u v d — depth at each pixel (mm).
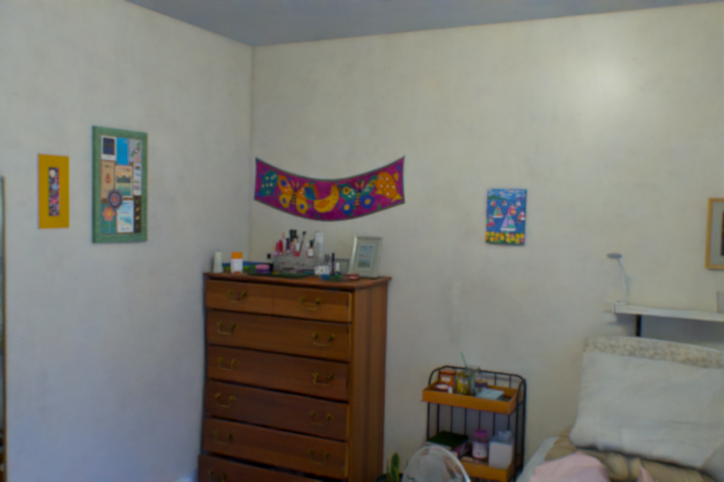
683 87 3196
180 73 3665
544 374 3532
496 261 3616
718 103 3137
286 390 3665
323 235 4065
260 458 3719
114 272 3314
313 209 4052
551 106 3459
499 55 3563
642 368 3097
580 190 3415
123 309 3377
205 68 3845
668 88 3224
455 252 3712
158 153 3544
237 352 3790
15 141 2810
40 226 2930
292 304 3598
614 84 3326
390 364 3910
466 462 3412
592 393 3140
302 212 4093
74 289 3107
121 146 3294
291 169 4142
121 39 3289
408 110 3796
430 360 3802
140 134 3392
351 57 3934
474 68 3623
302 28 3746
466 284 3693
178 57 3646
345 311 3462
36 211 2912
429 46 3727
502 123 3571
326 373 3548
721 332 3171
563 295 3473
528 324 3557
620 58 3309
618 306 3220
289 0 3224
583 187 3409
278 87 4157
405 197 3826
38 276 2936
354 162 3955
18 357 2868
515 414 3607
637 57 3276
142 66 3418
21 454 2903
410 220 3819
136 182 3391
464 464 3411
